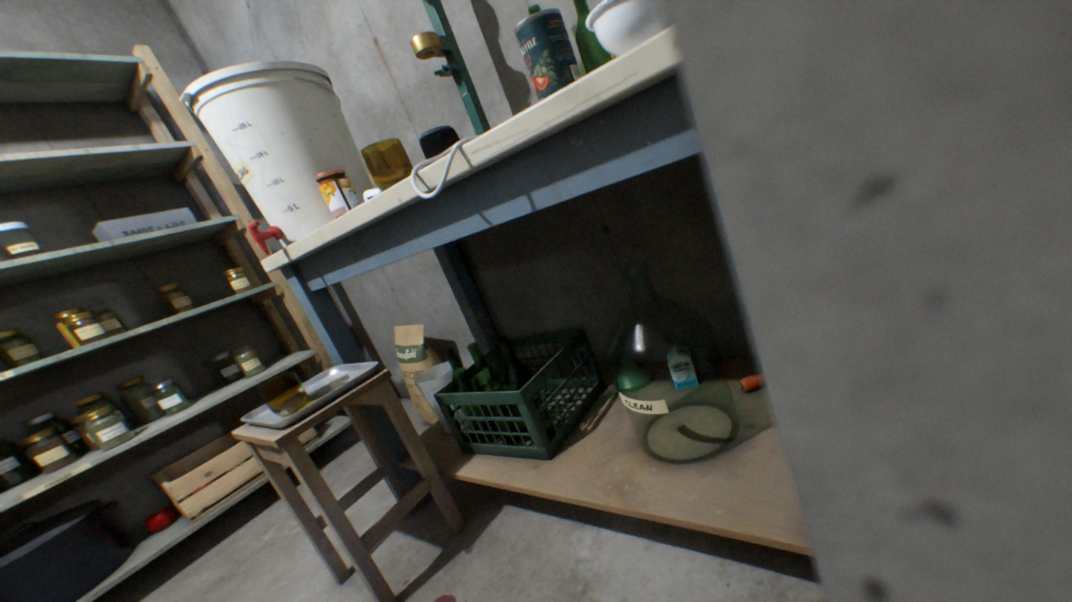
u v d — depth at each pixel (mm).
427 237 813
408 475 1331
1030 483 57
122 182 1784
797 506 680
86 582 1376
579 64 1090
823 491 74
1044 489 57
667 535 929
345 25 1467
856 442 67
